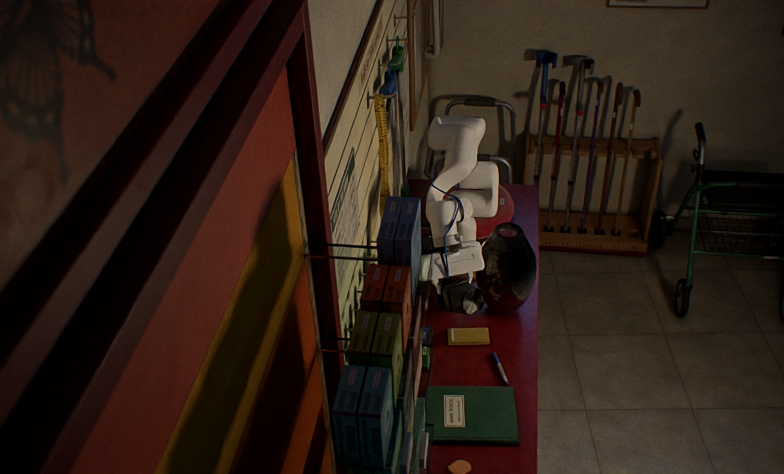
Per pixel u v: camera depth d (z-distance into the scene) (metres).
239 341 1.311
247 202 1.306
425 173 3.898
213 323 1.186
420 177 4.137
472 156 2.789
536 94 4.184
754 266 4.304
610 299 4.146
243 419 1.359
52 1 0.731
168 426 1.046
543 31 3.972
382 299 1.421
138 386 0.950
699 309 4.070
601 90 3.944
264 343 1.453
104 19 0.824
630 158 4.338
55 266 0.732
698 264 4.330
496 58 4.093
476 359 2.702
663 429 3.515
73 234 0.768
